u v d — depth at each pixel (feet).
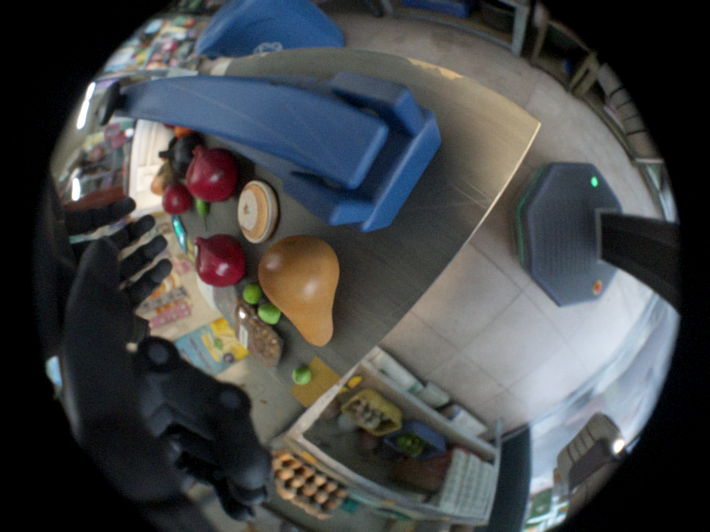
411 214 0.470
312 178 0.259
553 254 1.393
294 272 0.439
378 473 2.740
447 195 0.415
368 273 0.573
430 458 2.525
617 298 1.243
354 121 0.192
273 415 3.000
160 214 4.703
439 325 3.088
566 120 1.115
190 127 0.195
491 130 0.311
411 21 1.451
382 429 2.841
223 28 0.687
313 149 0.214
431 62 1.792
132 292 0.244
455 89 0.309
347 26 1.919
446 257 0.458
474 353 2.898
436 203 0.433
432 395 3.301
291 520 1.265
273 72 0.502
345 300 0.641
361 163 0.220
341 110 0.186
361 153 0.212
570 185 1.083
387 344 3.686
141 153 0.919
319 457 1.515
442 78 0.309
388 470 2.853
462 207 0.407
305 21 1.260
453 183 0.400
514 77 1.279
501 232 2.266
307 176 0.257
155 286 0.304
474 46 1.300
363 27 1.838
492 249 2.393
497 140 0.314
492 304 2.577
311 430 3.096
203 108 0.176
